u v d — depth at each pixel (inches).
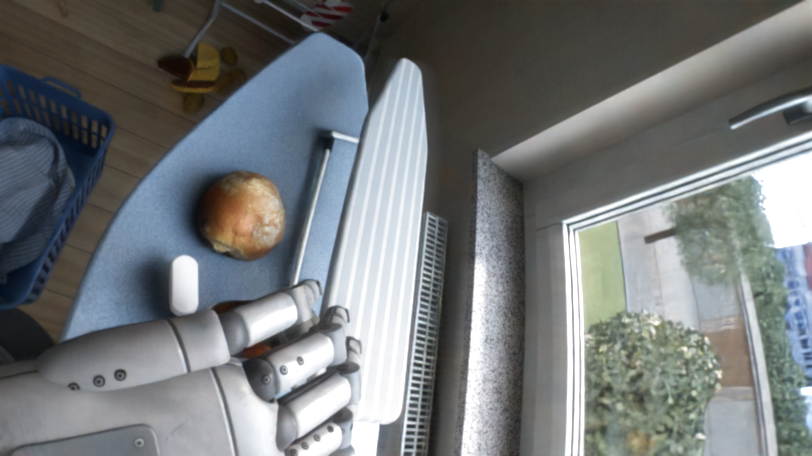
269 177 18.08
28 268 31.95
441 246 31.79
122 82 43.36
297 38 65.86
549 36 32.96
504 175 34.99
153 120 45.45
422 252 30.01
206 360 4.26
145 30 46.82
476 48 43.18
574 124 28.38
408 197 18.24
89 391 3.40
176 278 12.59
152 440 3.55
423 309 28.48
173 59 46.94
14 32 34.57
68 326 10.97
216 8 52.11
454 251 33.62
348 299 14.68
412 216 18.07
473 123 38.14
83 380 3.38
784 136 17.84
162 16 49.03
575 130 28.97
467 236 32.94
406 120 19.70
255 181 15.16
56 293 33.51
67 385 3.28
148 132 44.68
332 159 20.86
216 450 4.04
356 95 23.36
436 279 30.70
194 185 15.50
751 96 20.67
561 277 28.84
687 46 20.81
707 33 19.76
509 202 34.24
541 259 31.05
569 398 24.73
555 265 29.70
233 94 17.86
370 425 17.90
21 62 34.81
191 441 3.85
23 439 2.79
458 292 31.36
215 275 15.19
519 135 31.95
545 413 25.48
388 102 19.20
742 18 17.94
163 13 49.23
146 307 12.99
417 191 18.75
